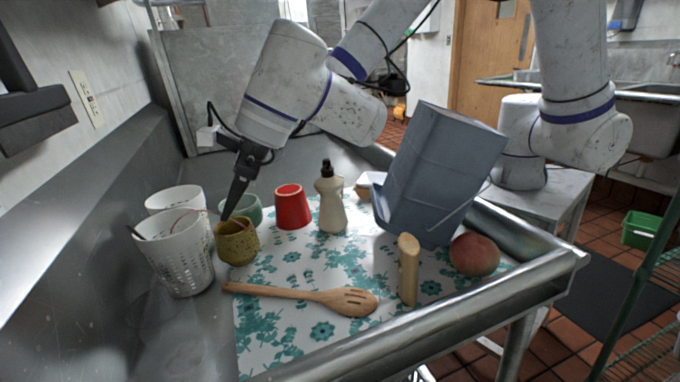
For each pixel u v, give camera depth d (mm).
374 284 544
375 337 371
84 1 763
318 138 1436
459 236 538
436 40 3767
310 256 632
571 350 1288
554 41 657
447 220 572
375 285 542
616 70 2114
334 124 540
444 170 527
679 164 1968
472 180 535
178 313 521
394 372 398
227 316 506
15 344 256
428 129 519
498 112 3253
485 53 3228
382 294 521
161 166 900
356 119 540
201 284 575
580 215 1107
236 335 469
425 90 4200
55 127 410
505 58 3023
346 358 354
